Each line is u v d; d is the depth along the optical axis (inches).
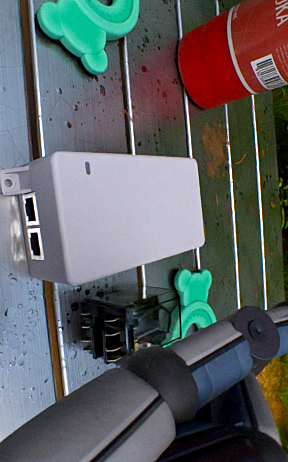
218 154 12.39
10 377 6.26
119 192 6.44
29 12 6.75
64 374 7.21
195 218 8.41
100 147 8.11
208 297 11.72
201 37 9.79
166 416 2.14
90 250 5.88
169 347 2.74
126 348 6.63
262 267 15.64
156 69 9.80
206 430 2.23
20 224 6.51
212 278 11.95
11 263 6.35
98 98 8.08
